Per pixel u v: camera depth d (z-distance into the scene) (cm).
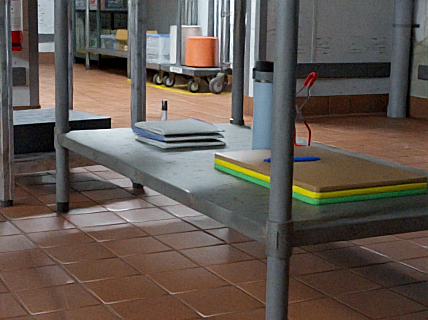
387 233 165.6
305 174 186.7
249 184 194.2
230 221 168.8
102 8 876.4
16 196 293.5
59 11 259.4
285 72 149.3
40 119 299.3
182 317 182.0
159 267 216.7
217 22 728.8
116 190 305.5
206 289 200.8
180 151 236.6
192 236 246.3
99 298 192.9
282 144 151.6
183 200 187.4
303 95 518.4
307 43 513.6
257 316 183.7
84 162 292.9
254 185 193.2
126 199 291.6
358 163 201.5
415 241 246.3
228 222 169.5
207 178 200.0
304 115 519.8
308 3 509.3
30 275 208.0
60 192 269.3
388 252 234.0
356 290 201.8
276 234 153.9
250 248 235.5
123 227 254.8
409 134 459.5
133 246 235.0
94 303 189.2
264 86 224.9
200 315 183.8
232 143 252.4
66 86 264.3
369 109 541.7
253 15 501.8
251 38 505.6
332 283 206.7
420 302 194.7
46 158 287.1
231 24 666.8
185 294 196.5
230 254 229.0
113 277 207.7
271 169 153.7
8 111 272.4
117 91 657.4
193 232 250.7
